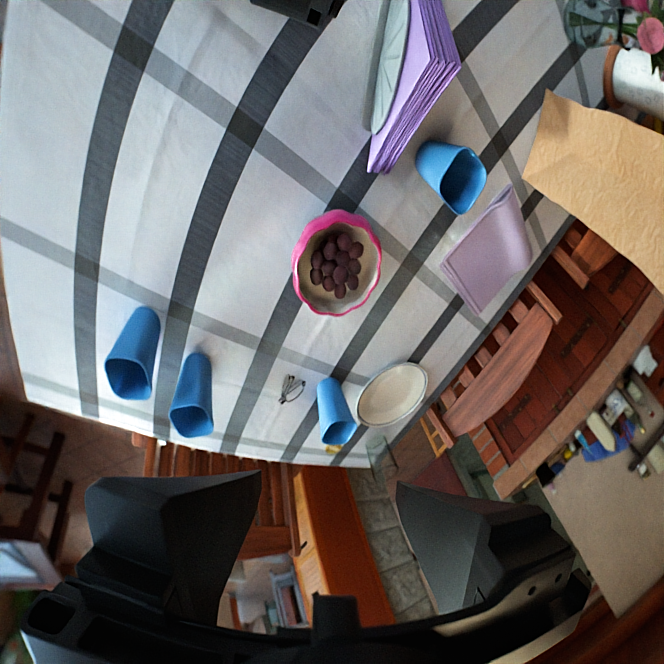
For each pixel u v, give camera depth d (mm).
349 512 1631
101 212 159
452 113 340
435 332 604
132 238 201
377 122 272
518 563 63
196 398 281
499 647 57
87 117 106
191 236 252
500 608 56
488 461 1401
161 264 242
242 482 88
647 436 1467
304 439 586
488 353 767
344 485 1758
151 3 97
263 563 2942
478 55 300
